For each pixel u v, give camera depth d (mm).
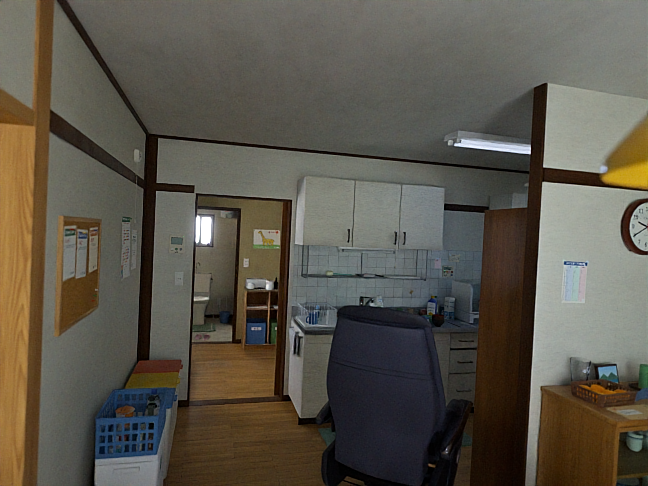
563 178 2115
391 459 2063
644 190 2248
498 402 2412
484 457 2510
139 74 2236
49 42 1408
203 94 2518
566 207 2139
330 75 2123
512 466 2284
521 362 2160
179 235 3736
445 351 3806
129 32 1754
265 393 4211
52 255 1546
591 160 2170
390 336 1990
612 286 2228
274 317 6135
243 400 4004
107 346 2493
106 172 2292
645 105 2248
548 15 1473
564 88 2115
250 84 2308
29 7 1271
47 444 1577
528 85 2131
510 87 2170
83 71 1817
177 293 3769
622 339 2255
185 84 2358
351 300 4178
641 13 1433
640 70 1890
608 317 2227
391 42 1733
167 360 3549
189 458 2957
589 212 2176
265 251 6089
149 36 1783
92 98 1969
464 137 3082
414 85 2206
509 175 4599
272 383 4499
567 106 2122
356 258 4178
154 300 3722
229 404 3904
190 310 3802
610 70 1905
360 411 2129
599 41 1642
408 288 4329
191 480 2700
